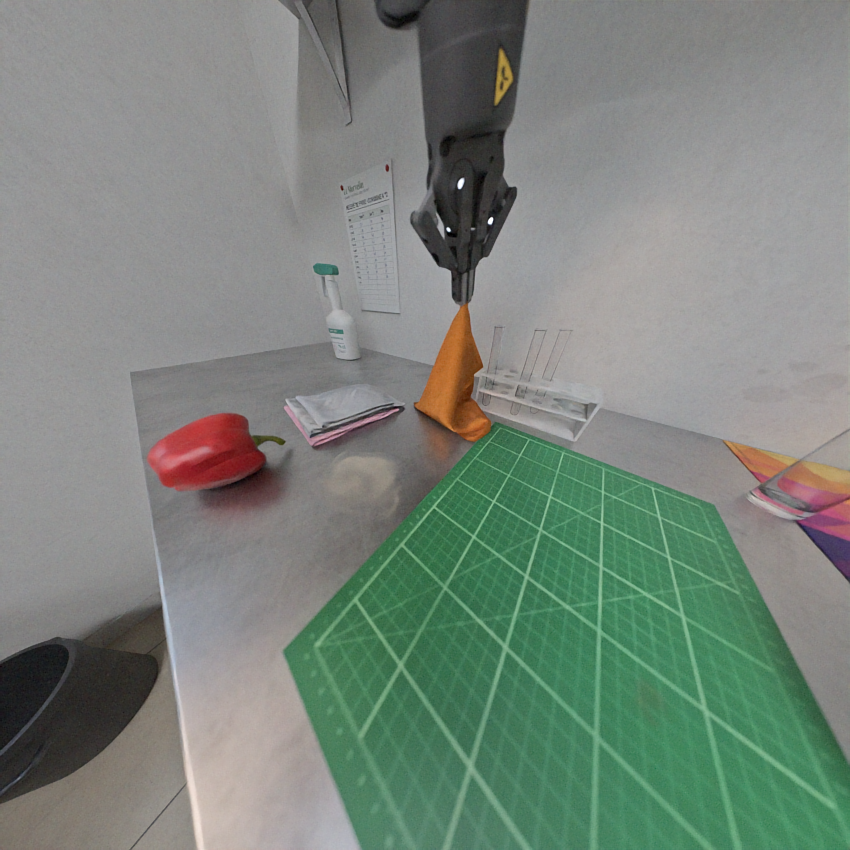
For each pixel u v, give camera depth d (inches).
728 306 10.32
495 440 11.66
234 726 3.89
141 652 26.80
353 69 14.95
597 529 7.29
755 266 9.39
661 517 7.76
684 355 12.01
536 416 14.13
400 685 4.27
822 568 6.52
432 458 10.42
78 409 19.06
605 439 12.26
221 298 23.60
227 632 4.95
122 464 22.48
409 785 3.40
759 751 3.74
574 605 5.46
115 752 21.01
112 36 14.49
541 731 3.86
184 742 3.74
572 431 12.64
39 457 18.43
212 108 18.60
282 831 3.14
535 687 4.29
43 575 21.12
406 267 20.21
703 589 5.84
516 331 16.95
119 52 14.85
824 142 7.46
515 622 5.14
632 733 3.86
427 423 13.25
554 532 7.15
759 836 3.14
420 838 3.07
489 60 4.67
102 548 23.72
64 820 18.29
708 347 11.34
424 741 3.74
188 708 4.04
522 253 14.24
